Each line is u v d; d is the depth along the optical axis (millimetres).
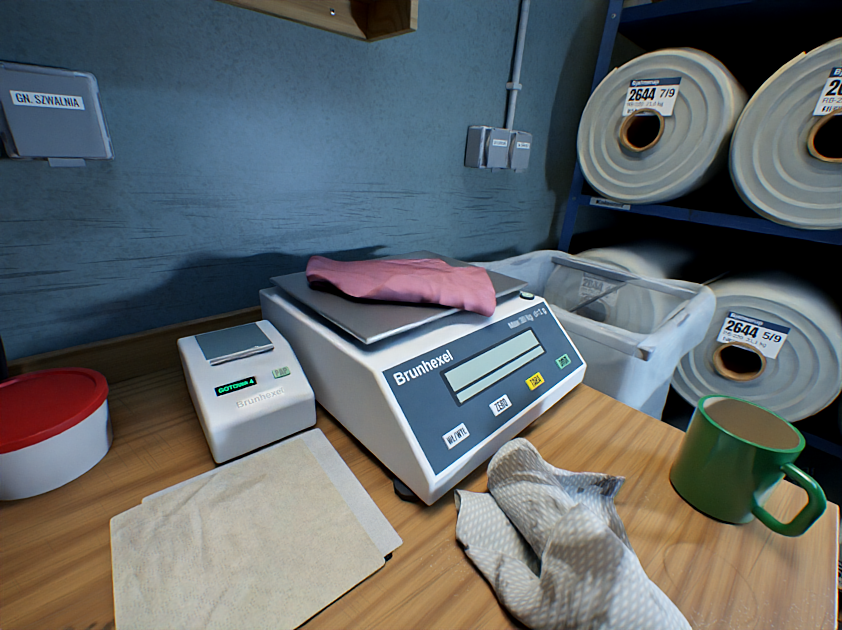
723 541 332
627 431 464
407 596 277
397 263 594
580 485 357
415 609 269
